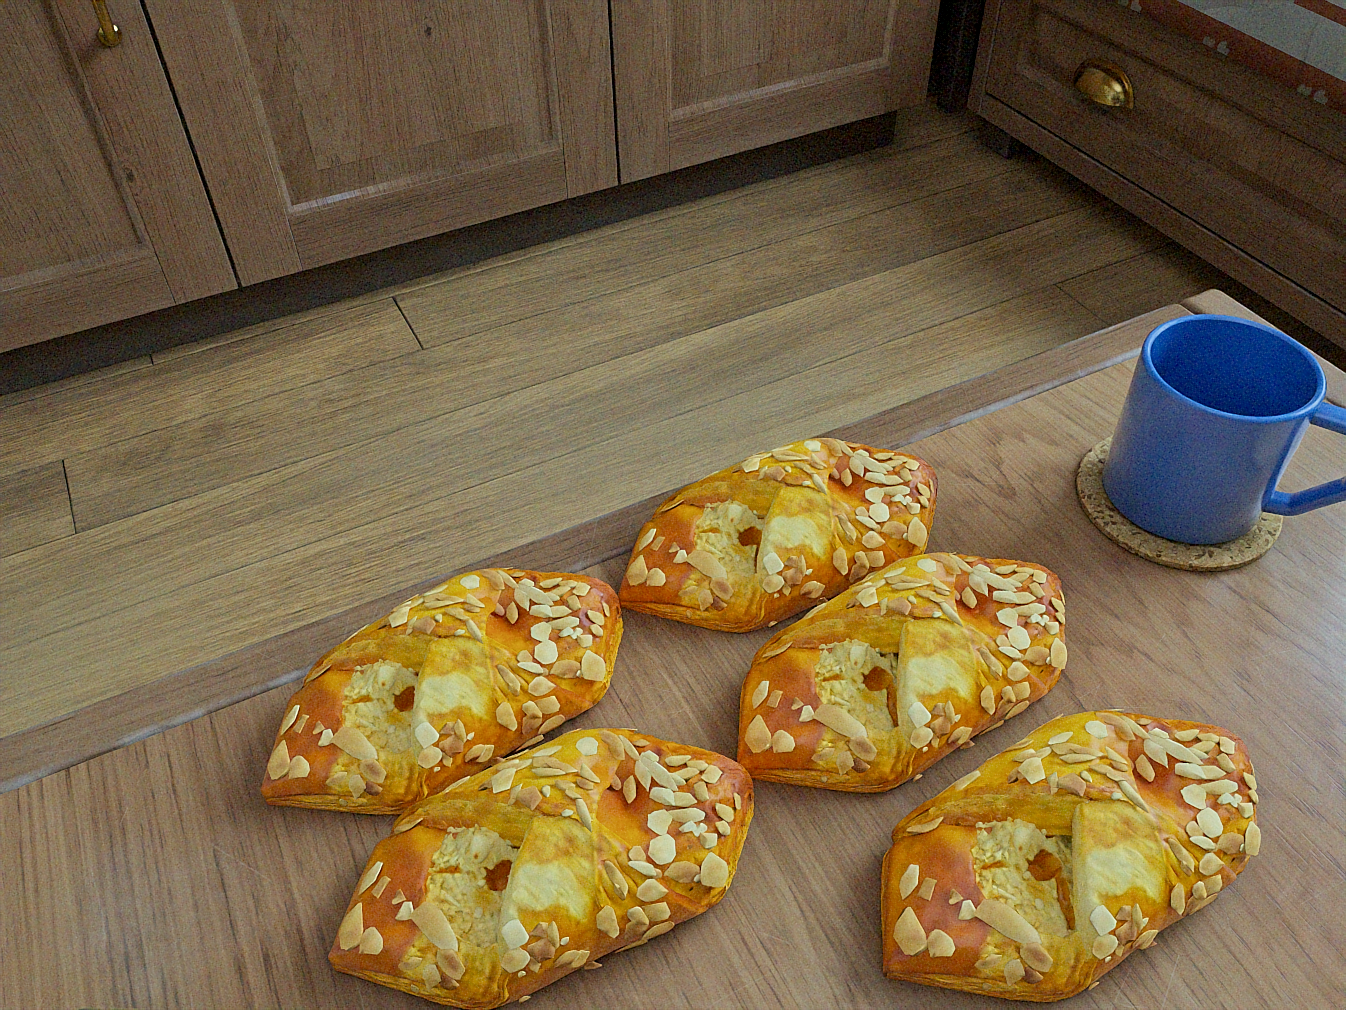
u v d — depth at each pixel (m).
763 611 0.459
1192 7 1.221
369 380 1.292
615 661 0.459
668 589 0.465
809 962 0.371
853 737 0.403
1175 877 0.355
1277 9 1.128
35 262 1.165
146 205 1.174
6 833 0.409
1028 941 0.349
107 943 0.379
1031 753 0.380
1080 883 0.352
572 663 0.421
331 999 0.365
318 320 1.378
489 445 1.209
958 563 0.442
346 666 0.428
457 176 1.317
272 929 0.382
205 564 1.094
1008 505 0.519
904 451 0.546
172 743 0.435
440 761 0.401
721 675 0.453
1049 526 0.509
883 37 1.484
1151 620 0.469
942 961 0.355
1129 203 1.421
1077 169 1.481
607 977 0.368
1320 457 0.538
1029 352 1.307
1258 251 1.272
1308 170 1.187
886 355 1.308
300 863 0.399
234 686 0.454
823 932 0.378
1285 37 1.132
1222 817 0.368
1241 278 1.306
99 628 1.039
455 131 1.282
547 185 1.381
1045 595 0.431
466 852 0.369
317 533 1.121
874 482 0.480
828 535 0.460
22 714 0.973
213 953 0.376
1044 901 0.361
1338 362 1.284
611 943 0.360
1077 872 0.354
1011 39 1.508
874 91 1.524
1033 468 0.536
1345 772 0.417
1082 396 0.573
